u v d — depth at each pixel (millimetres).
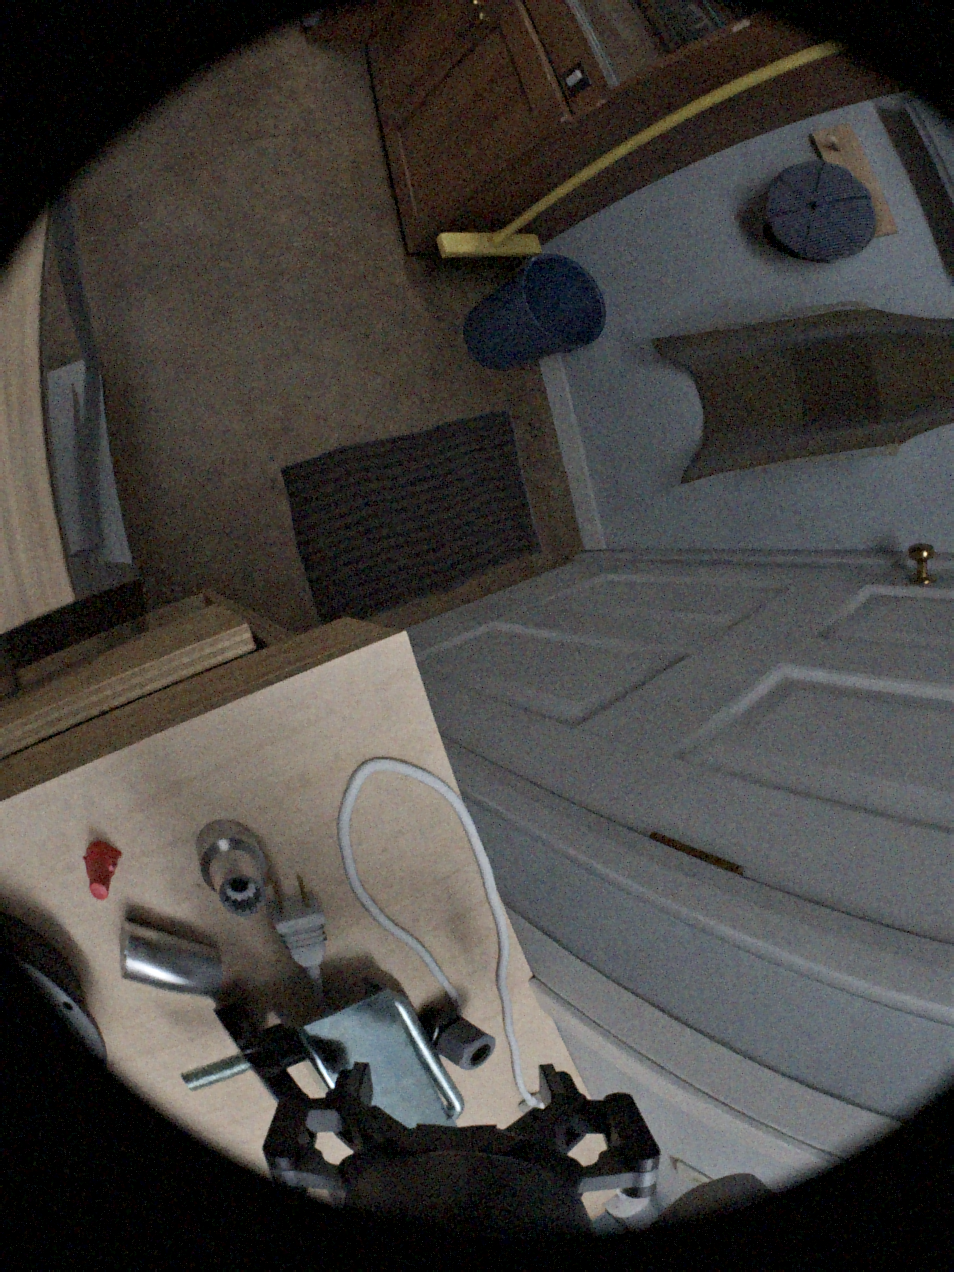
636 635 944
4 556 247
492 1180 87
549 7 604
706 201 974
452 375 1406
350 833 247
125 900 177
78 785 168
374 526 1311
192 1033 186
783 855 379
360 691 248
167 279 931
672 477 1363
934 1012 186
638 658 867
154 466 989
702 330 964
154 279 910
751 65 530
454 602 1457
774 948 281
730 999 266
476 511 1474
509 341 1296
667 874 379
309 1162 105
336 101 1070
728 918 319
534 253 1185
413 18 833
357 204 1183
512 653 1019
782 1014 241
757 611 906
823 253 752
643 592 1196
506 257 1189
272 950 220
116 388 907
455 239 1054
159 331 947
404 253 1284
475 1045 240
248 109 923
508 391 1511
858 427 900
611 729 656
